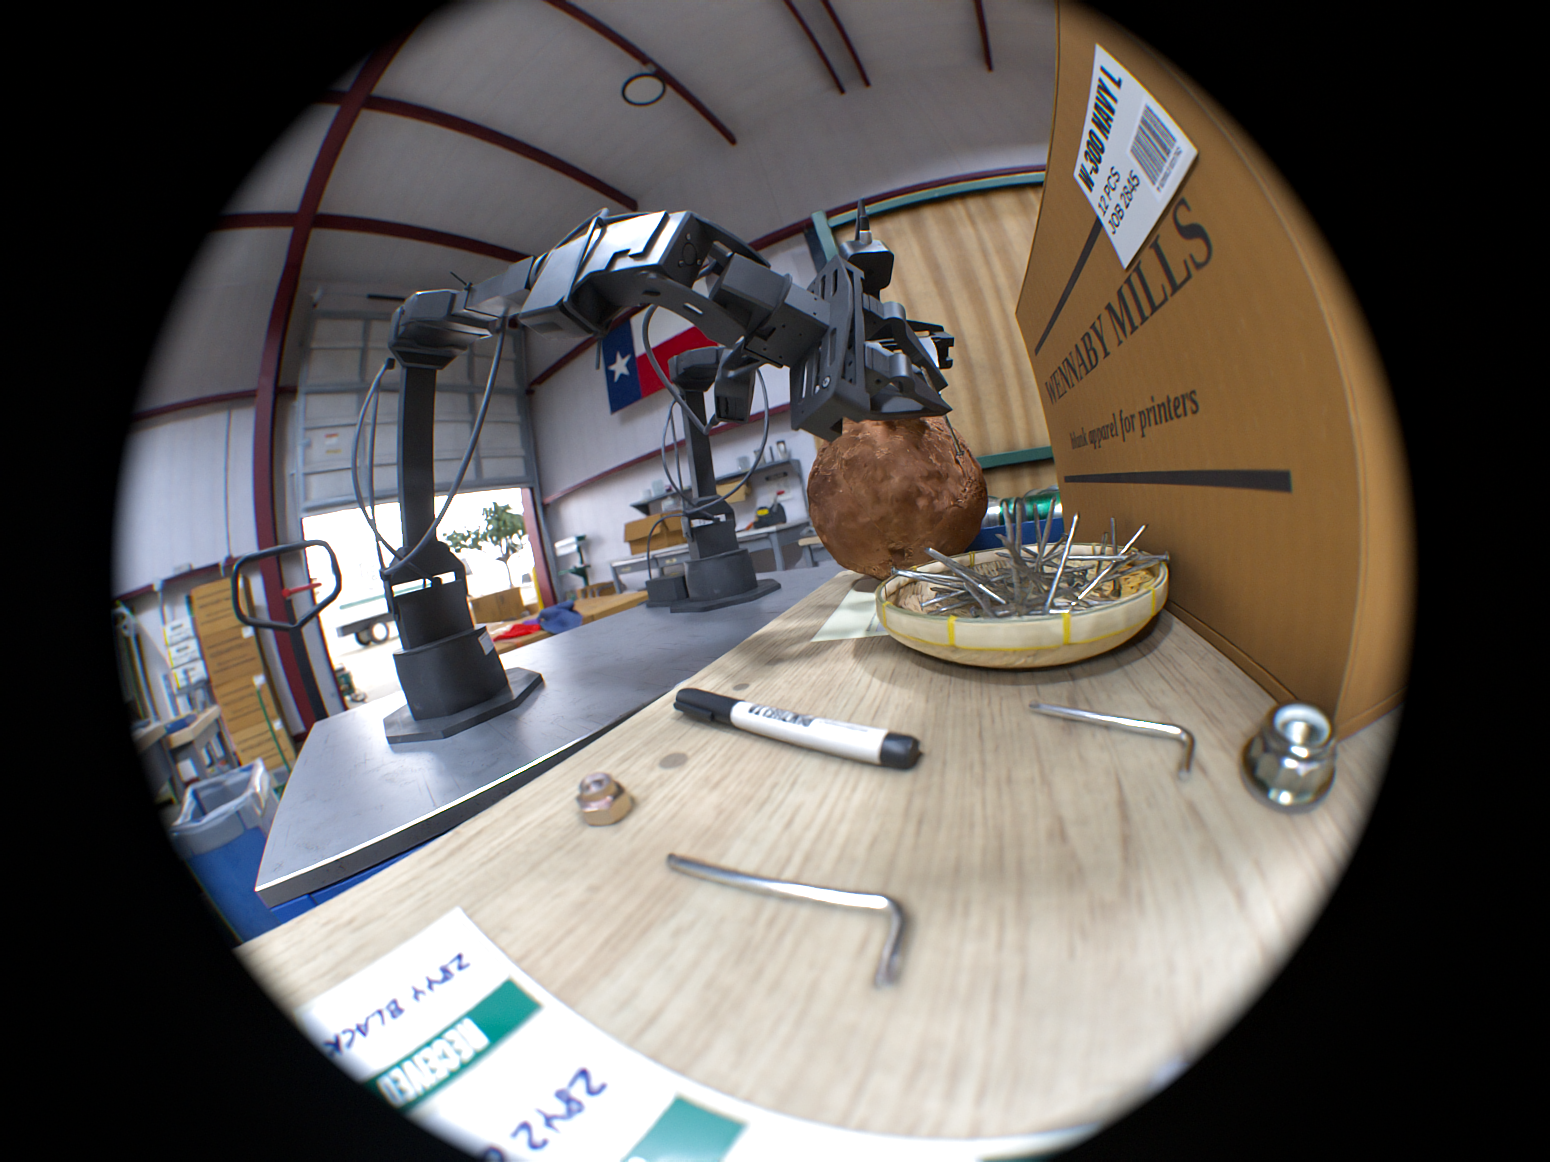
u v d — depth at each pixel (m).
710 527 0.732
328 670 2.298
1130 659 0.143
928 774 0.123
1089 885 0.056
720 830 0.118
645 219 0.169
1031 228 0.678
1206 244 0.051
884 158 2.386
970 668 0.194
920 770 0.127
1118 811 0.072
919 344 0.252
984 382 0.867
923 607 0.299
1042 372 0.361
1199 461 0.115
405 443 0.305
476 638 0.363
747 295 0.195
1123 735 0.100
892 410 0.254
